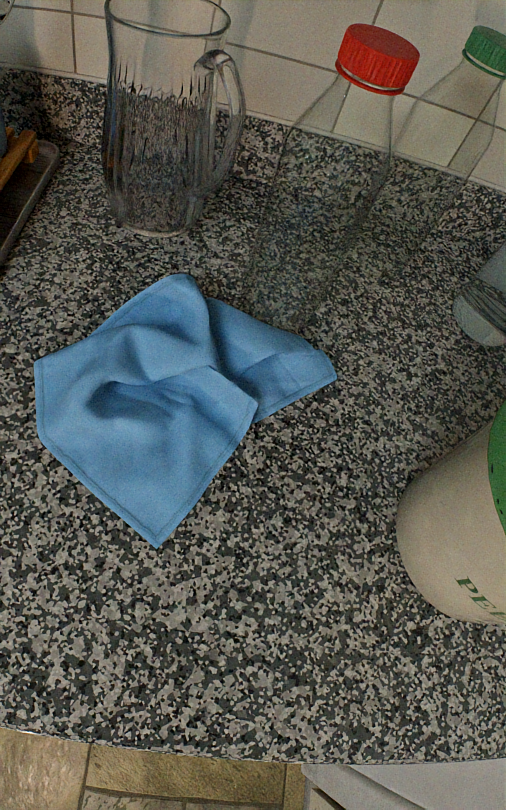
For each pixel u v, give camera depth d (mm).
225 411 390
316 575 344
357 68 247
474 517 268
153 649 297
